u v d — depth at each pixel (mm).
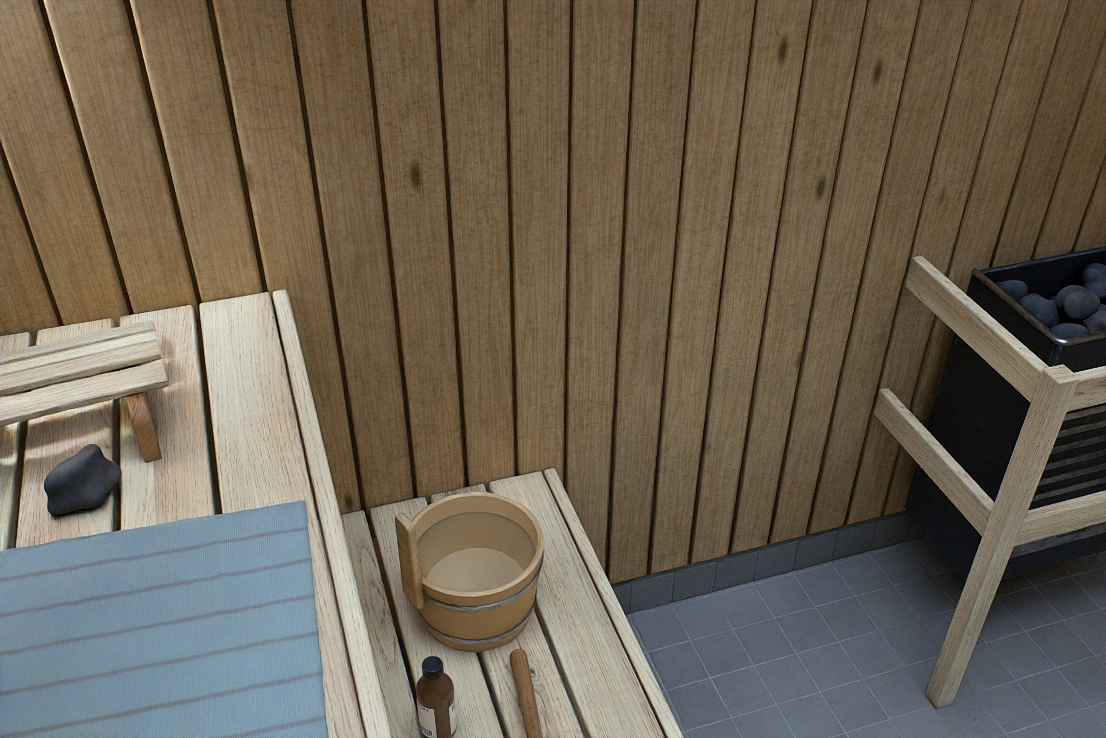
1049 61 1773
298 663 1032
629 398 1929
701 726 2103
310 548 1159
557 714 1547
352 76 1417
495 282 1686
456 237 1615
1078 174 1950
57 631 1064
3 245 1405
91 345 1362
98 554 1144
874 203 1837
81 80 1314
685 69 1568
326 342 1653
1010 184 1911
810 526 2334
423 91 1461
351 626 1074
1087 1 1724
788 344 1975
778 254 1838
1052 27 1733
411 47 1419
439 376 1763
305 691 1008
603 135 1590
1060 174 1941
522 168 1580
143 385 1250
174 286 1517
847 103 1695
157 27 1305
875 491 2330
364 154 1488
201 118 1387
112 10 1278
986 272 1945
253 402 1357
